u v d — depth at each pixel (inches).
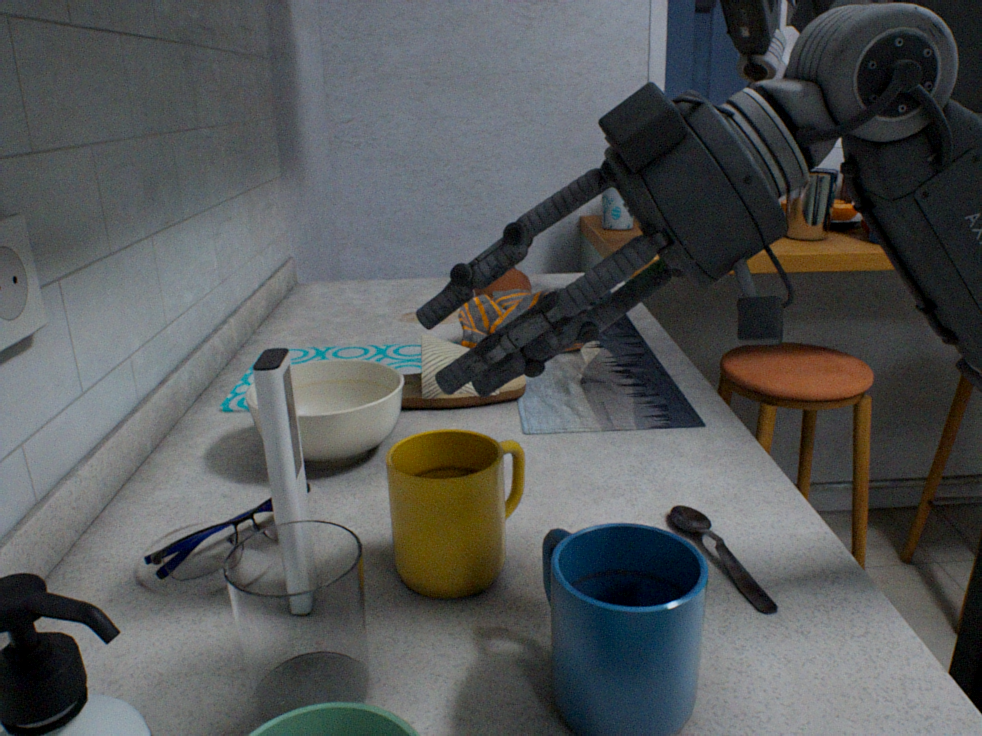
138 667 18.58
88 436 25.69
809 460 74.85
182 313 34.73
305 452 27.05
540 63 73.78
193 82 36.90
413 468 22.32
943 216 16.53
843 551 22.51
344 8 71.47
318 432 26.57
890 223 17.64
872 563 81.50
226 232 41.51
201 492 27.00
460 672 18.27
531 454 29.22
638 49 73.64
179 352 34.21
